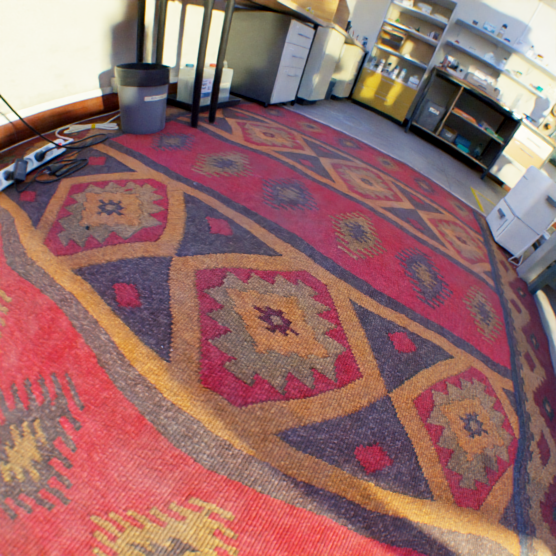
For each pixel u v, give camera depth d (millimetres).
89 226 595
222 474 335
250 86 1612
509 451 423
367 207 1000
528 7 1432
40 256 496
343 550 277
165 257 592
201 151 989
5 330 366
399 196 1181
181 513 281
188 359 450
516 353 664
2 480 218
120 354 419
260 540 275
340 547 280
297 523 300
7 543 170
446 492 355
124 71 769
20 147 773
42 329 397
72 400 340
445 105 2685
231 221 733
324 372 496
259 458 363
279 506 316
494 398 527
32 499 221
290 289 619
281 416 420
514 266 1120
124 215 650
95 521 237
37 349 370
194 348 467
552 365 672
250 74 1553
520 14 1523
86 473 277
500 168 2299
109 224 616
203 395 414
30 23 555
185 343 468
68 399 339
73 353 391
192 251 624
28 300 422
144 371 413
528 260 1023
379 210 1013
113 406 359
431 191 1414
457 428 455
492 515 319
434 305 710
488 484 366
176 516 276
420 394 500
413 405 479
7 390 304
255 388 445
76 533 216
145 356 431
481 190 2069
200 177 852
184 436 361
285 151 1175
